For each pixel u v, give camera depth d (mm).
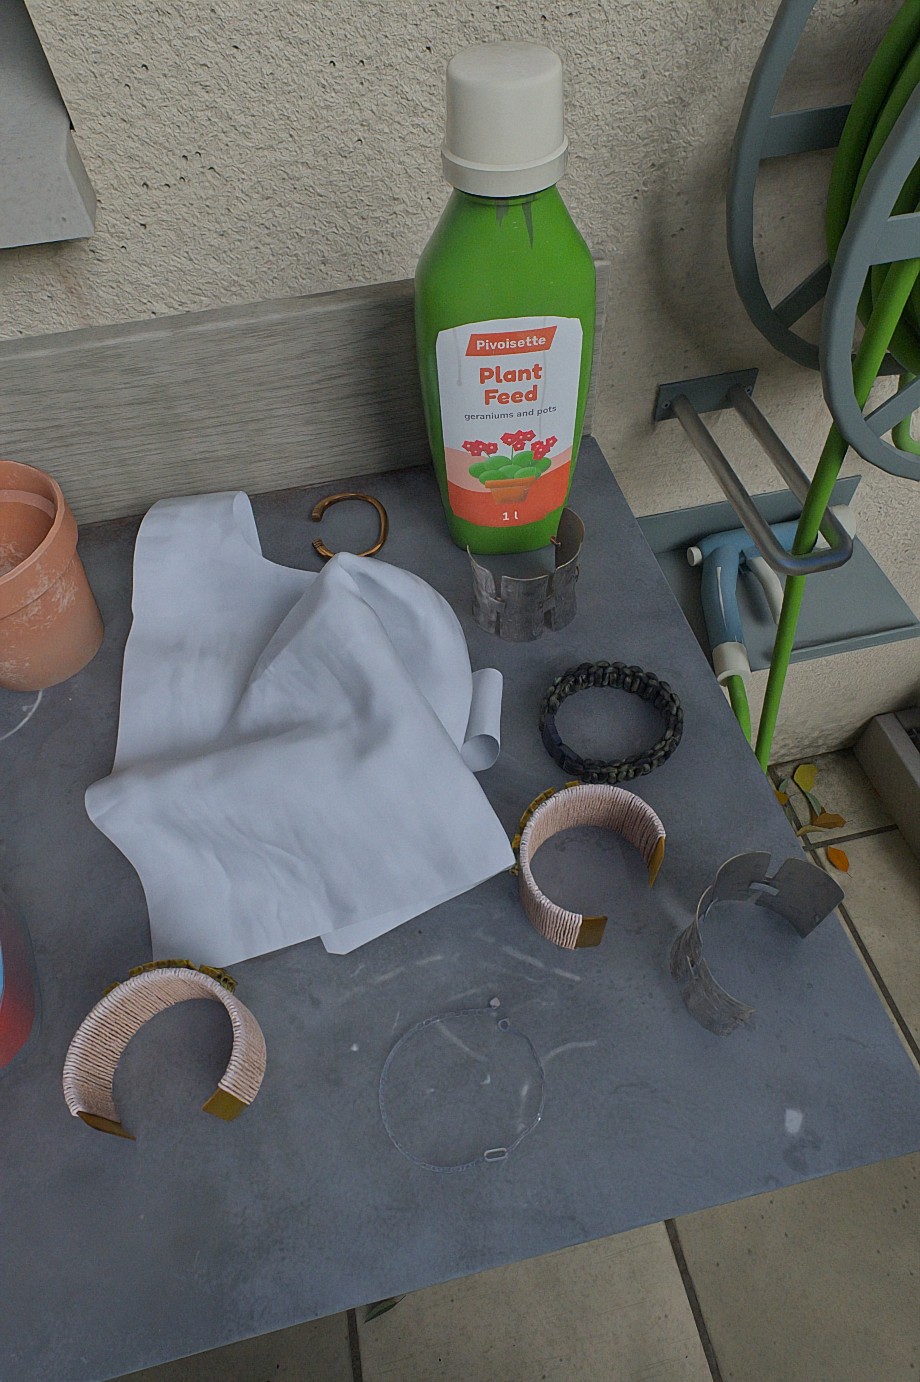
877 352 468
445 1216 324
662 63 492
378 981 378
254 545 541
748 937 382
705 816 419
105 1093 345
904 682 1239
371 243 538
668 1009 365
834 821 1311
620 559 528
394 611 428
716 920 388
